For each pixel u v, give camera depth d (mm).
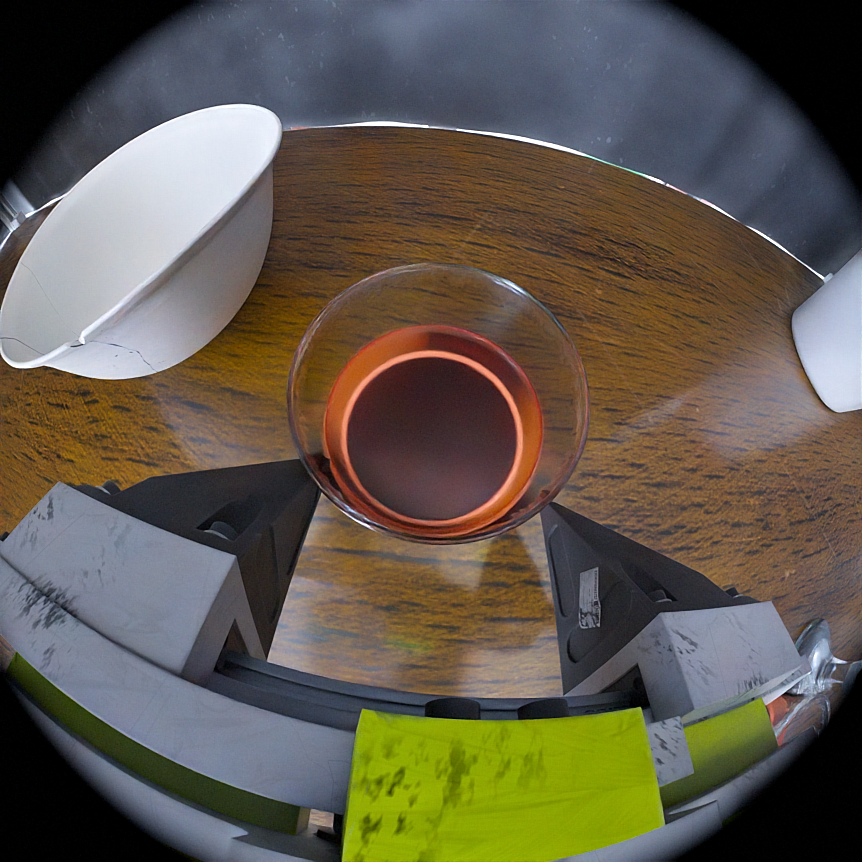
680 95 147
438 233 189
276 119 99
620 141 209
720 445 160
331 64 171
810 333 169
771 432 166
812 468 160
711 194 229
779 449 162
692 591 62
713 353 178
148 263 156
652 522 147
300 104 207
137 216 138
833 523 149
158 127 107
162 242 156
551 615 134
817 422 172
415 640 129
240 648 51
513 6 118
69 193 94
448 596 135
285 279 175
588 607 74
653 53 121
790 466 160
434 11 129
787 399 175
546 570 139
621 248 197
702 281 197
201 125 114
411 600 134
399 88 200
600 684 59
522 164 219
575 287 183
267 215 118
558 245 193
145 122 181
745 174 187
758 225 231
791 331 197
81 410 147
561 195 210
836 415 177
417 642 129
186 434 148
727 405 168
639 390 166
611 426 159
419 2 122
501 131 232
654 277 192
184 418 150
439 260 183
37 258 90
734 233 227
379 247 184
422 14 132
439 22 138
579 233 198
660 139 195
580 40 135
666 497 150
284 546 72
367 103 214
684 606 56
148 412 150
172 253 162
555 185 213
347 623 129
